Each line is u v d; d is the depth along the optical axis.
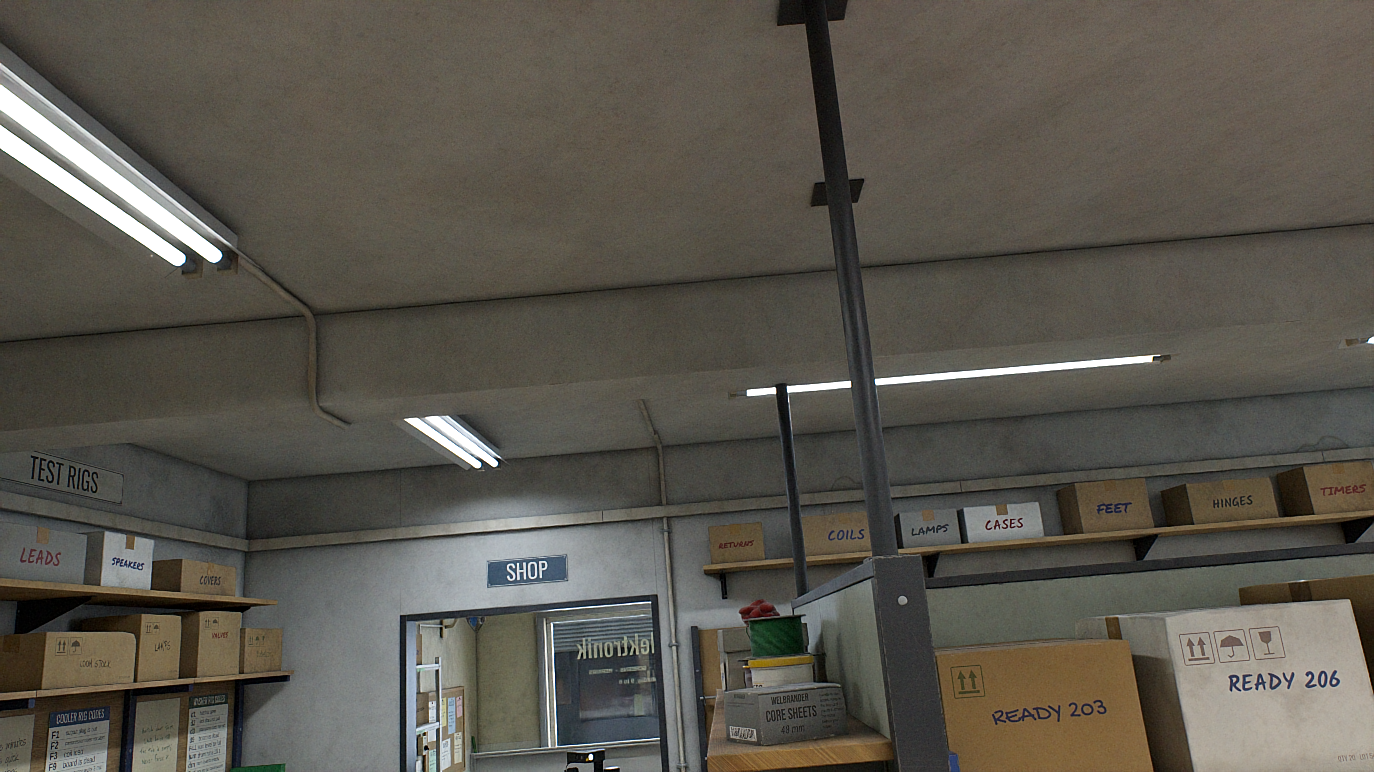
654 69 1.490
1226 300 2.326
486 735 7.987
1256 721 1.249
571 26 1.371
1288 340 2.475
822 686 1.148
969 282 2.362
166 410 2.353
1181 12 1.454
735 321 2.358
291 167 1.693
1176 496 4.071
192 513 3.922
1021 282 2.357
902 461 4.325
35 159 1.450
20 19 1.266
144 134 1.554
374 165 1.709
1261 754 1.238
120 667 2.977
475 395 2.372
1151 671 1.331
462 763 7.410
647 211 1.979
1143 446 4.303
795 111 1.643
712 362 2.333
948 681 1.281
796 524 2.398
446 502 4.354
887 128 1.725
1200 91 1.685
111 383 2.376
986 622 1.682
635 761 5.736
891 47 1.483
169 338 2.402
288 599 4.268
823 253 2.277
